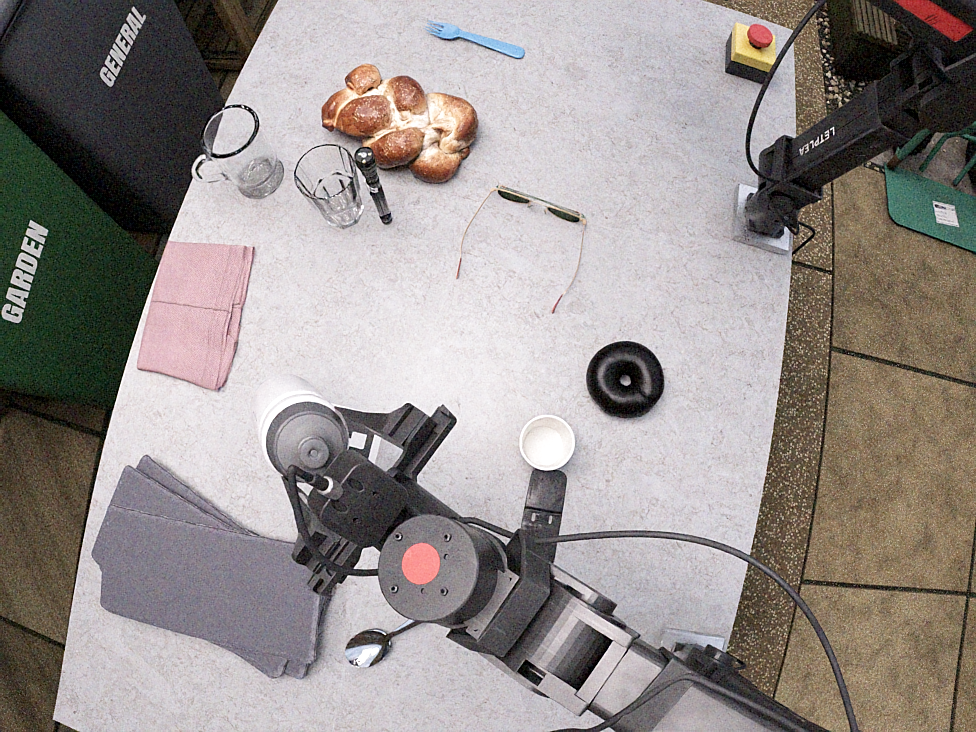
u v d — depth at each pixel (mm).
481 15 882
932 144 1624
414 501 427
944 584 1341
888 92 480
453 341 774
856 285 1521
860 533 1382
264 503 734
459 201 814
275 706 680
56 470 1437
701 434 747
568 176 820
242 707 678
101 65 952
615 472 739
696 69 860
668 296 784
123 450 748
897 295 1515
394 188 819
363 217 811
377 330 778
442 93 804
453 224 807
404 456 452
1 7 679
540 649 348
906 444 1427
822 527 1389
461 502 734
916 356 1477
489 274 792
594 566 716
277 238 807
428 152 784
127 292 1260
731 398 755
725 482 734
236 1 1399
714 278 789
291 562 680
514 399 759
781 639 1333
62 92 871
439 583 329
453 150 794
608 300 784
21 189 840
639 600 706
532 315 780
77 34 858
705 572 711
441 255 798
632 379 740
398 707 681
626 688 328
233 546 684
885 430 1437
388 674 690
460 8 886
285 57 871
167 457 746
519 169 823
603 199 813
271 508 733
